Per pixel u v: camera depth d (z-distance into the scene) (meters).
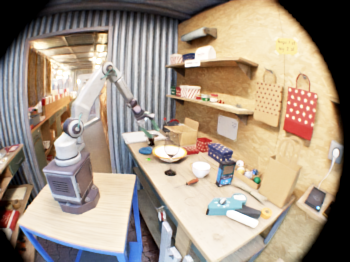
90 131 4.651
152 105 1.772
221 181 0.771
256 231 0.480
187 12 1.281
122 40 1.385
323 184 0.466
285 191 0.553
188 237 0.535
